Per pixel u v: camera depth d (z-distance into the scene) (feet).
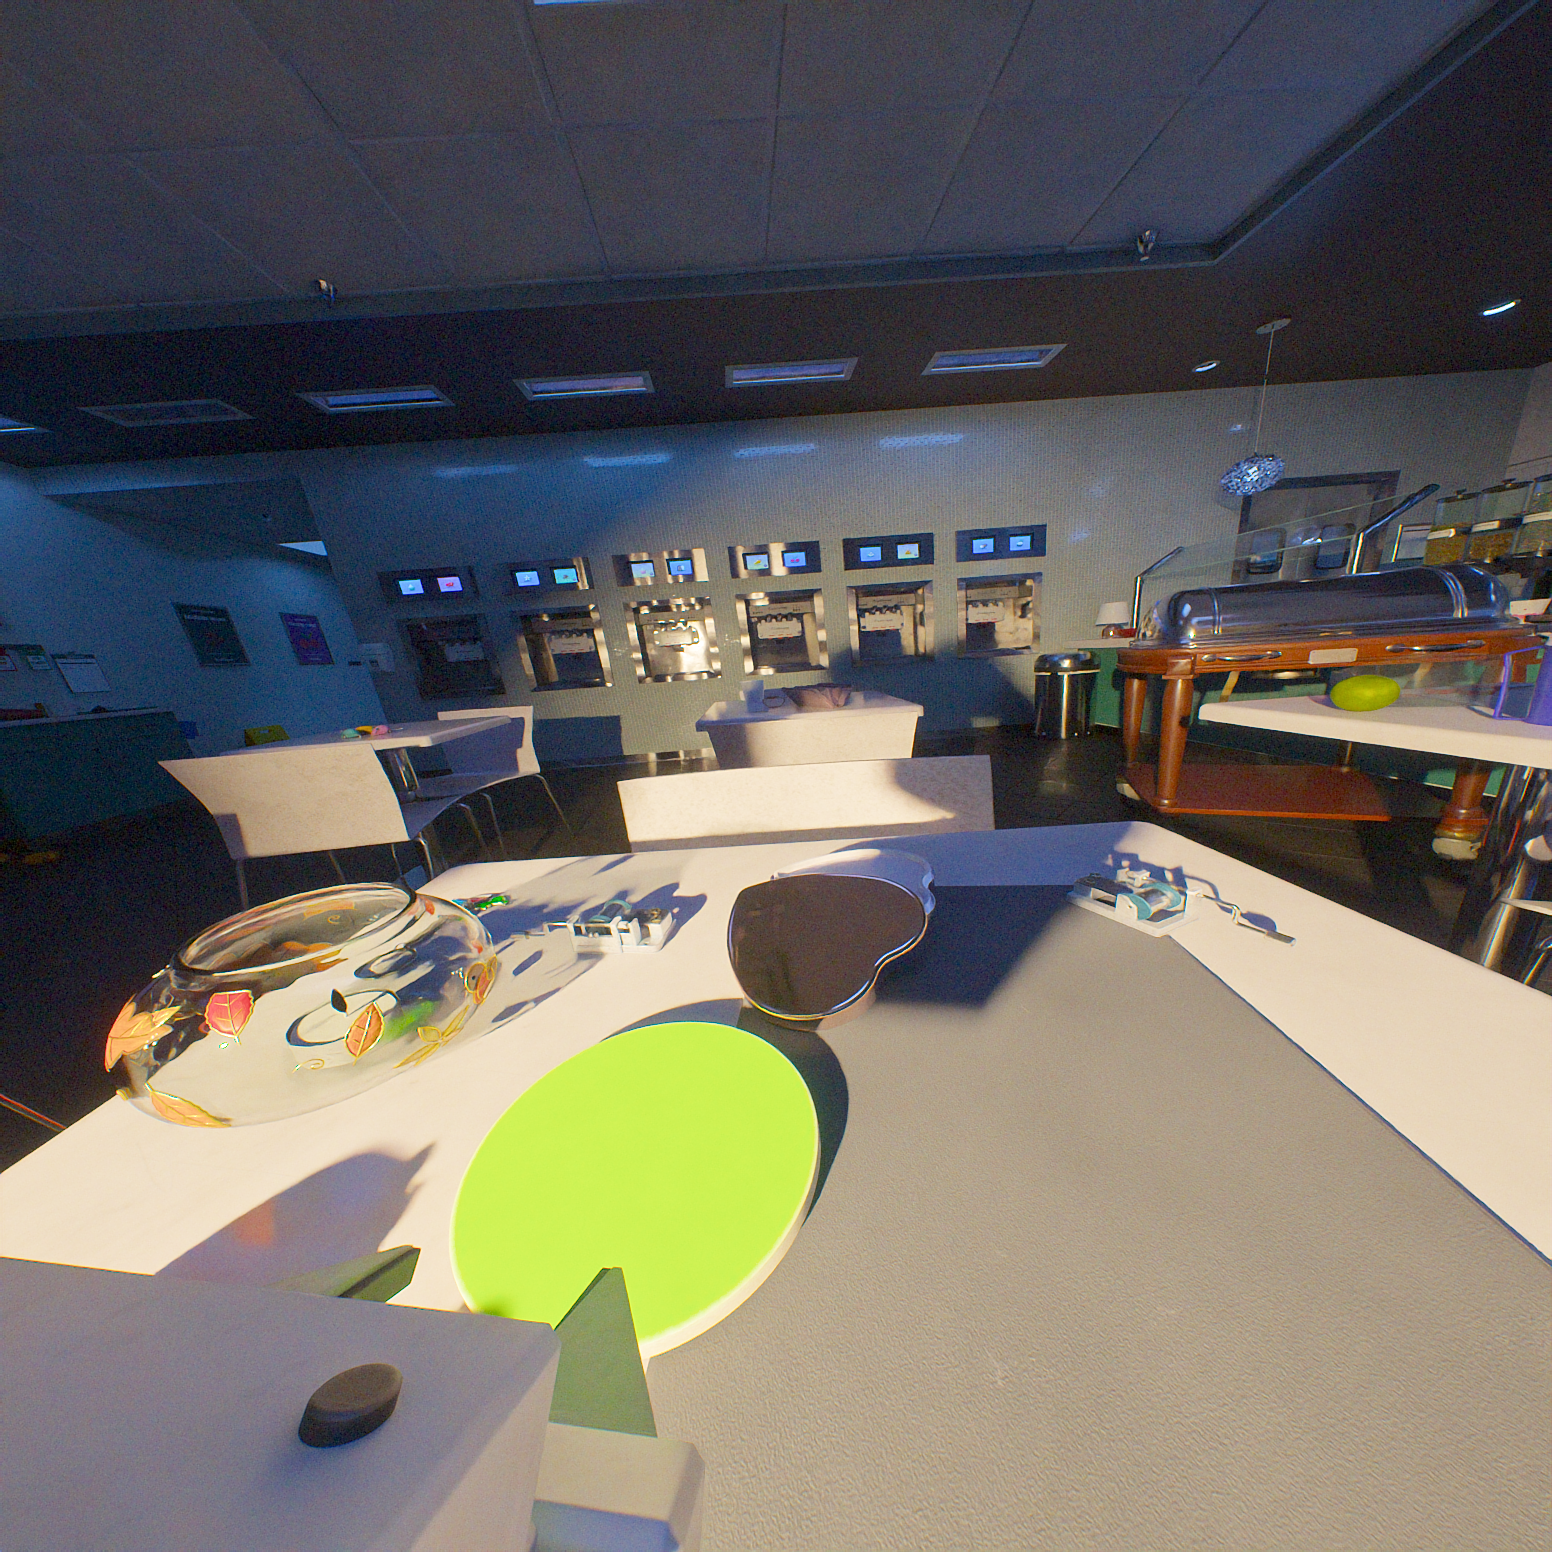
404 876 6.584
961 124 5.306
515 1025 0.779
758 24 4.336
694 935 0.996
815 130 5.255
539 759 13.288
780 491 11.654
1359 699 2.609
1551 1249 0.420
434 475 11.275
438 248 6.348
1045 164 5.830
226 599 14.887
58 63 4.244
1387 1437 0.324
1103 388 10.987
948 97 5.033
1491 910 2.727
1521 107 5.394
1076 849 1.257
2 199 5.335
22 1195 0.566
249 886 6.841
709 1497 0.320
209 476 11.103
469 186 5.576
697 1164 0.510
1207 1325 0.382
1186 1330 0.380
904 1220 0.466
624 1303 0.275
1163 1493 0.309
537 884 1.290
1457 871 4.756
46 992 4.654
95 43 4.133
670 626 13.304
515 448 11.186
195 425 9.720
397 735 5.162
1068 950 0.843
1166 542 12.334
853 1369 0.372
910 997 0.760
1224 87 5.155
